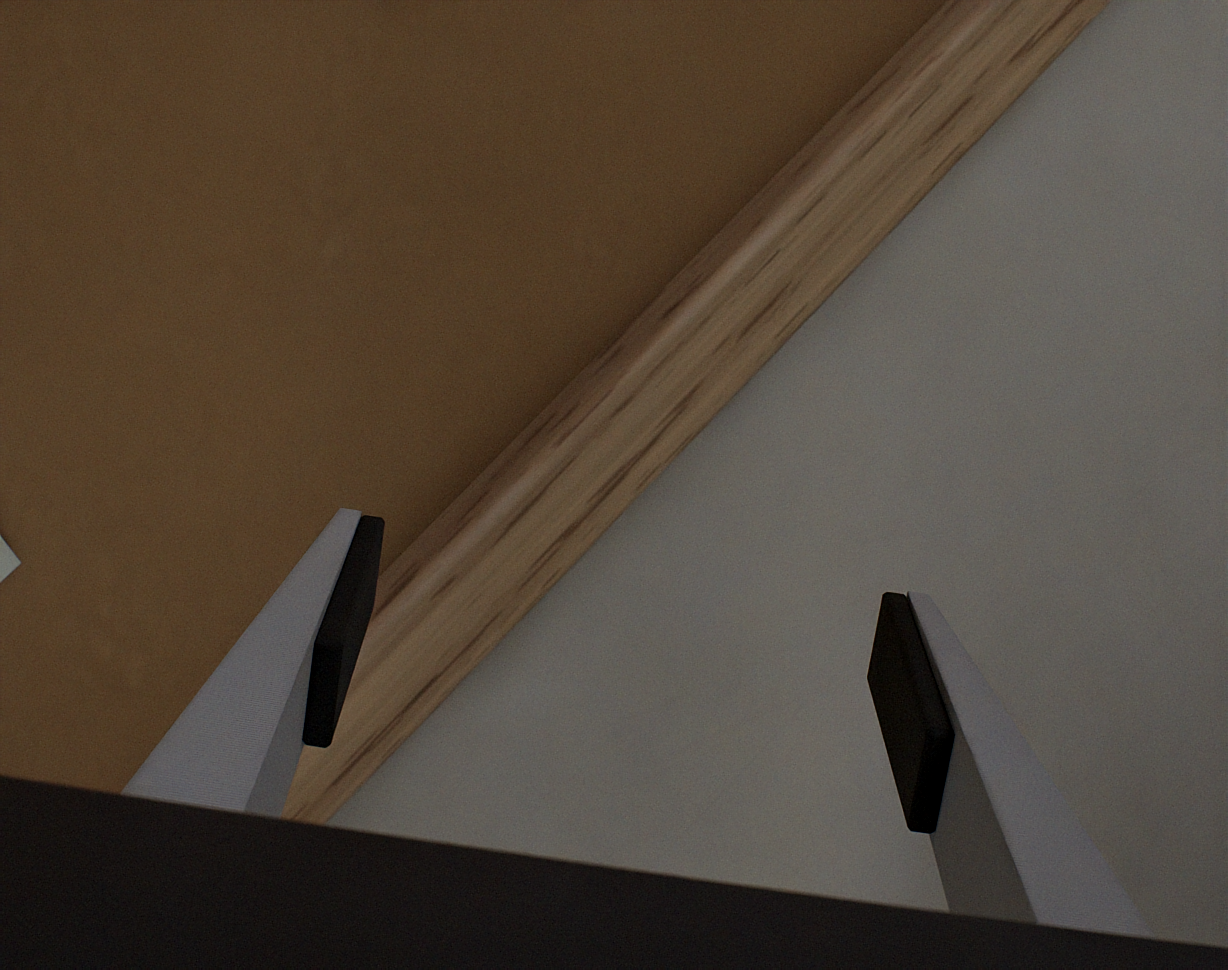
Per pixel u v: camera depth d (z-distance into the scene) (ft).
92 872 0.258
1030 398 1.382
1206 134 1.411
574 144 1.052
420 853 0.276
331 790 1.052
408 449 1.048
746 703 1.307
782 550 1.285
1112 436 1.447
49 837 0.265
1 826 0.265
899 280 1.276
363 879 0.267
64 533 0.948
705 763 1.302
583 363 1.098
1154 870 1.649
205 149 0.933
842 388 1.274
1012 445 1.385
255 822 0.277
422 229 1.014
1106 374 1.422
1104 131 1.347
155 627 0.992
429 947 0.254
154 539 0.977
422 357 1.037
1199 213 1.432
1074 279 1.373
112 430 0.947
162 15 0.901
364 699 1.047
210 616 1.008
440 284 1.030
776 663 1.313
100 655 0.978
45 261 0.903
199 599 1.002
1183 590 1.554
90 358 0.930
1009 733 0.563
